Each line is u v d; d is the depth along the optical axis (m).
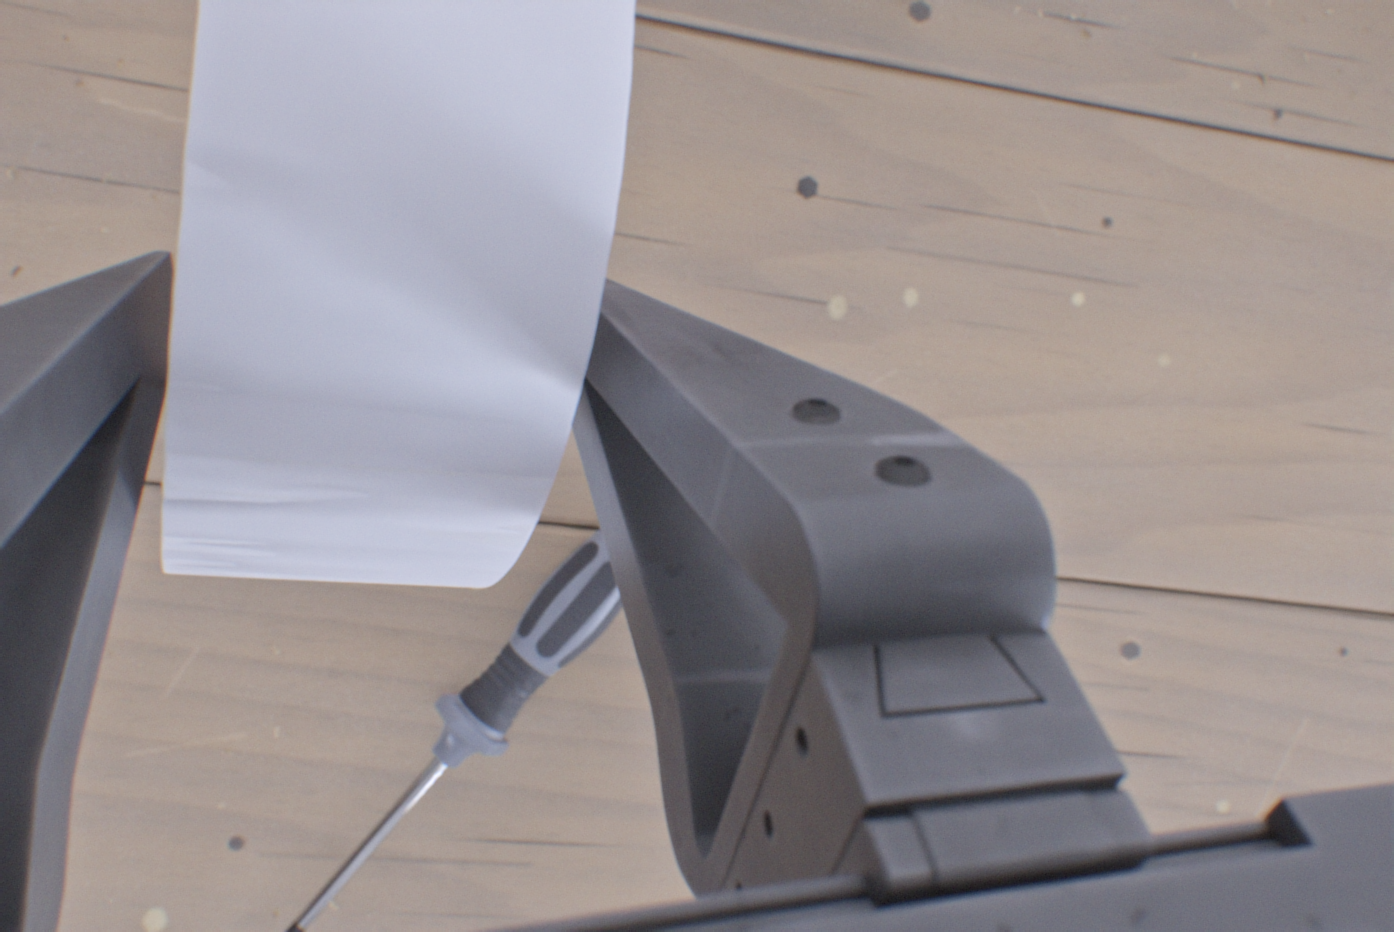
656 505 0.123
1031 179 0.396
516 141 0.106
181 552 0.125
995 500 0.084
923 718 0.078
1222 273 0.412
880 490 0.083
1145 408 0.411
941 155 0.389
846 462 0.088
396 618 0.366
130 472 0.117
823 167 0.381
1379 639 0.437
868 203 0.385
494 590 0.371
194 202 0.098
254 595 0.357
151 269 0.122
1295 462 0.424
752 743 0.093
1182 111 0.404
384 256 0.104
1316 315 0.421
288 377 0.107
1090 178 0.400
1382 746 0.441
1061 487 0.407
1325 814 0.079
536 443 0.119
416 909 0.375
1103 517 0.411
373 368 0.109
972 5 0.387
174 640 0.354
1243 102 0.409
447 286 0.107
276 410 0.109
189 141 0.097
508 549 0.132
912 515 0.082
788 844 0.087
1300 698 0.432
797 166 0.379
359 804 0.368
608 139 0.110
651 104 0.369
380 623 0.365
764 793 0.092
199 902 0.361
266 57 0.098
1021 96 0.393
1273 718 0.431
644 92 0.368
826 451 0.089
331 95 0.100
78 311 0.107
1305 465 0.425
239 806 0.361
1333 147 0.419
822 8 0.377
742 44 0.373
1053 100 0.397
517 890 0.381
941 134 0.388
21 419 0.088
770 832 0.092
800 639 0.082
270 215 0.100
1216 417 0.417
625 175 0.369
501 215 0.107
